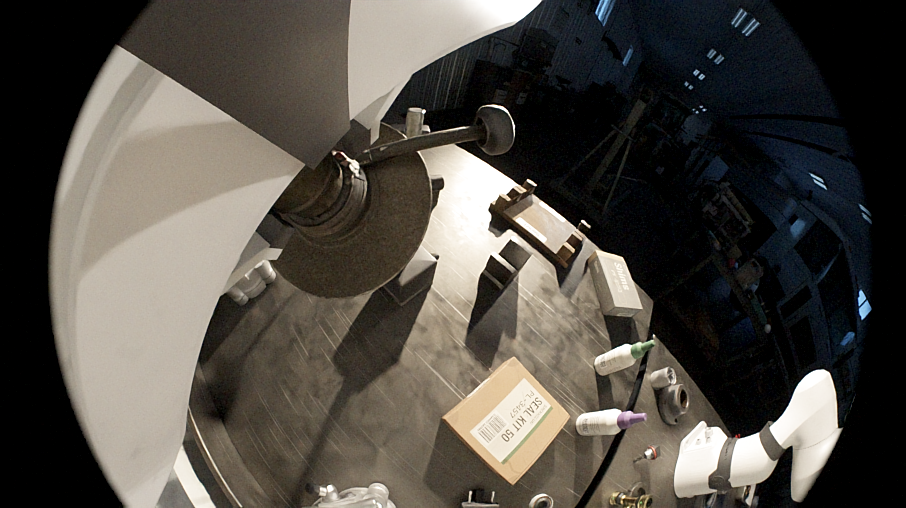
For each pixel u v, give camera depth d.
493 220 0.444
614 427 0.190
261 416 0.168
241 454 0.128
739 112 3.596
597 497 0.206
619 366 0.262
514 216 0.449
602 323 0.360
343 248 0.108
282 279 0.274
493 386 0.234
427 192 0.119
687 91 7.247
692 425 0.291
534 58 2.979
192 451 0.080
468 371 0.270
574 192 2.117
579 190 2.165
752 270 0.818
